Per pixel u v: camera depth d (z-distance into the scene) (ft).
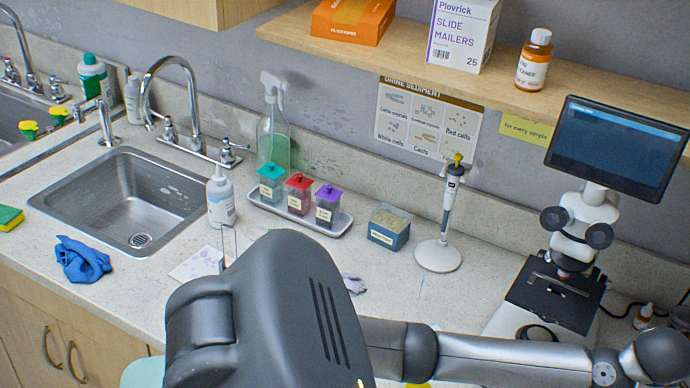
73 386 5.267
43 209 4.751
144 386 1.756
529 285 3.485
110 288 4.152
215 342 1.089
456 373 2.954
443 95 4.383
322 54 3.710
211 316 1.135
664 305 4.307
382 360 2.776
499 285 4.421
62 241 4.265
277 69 5.022
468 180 4.659
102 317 4.068
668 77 3.596
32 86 6.149
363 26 3.699
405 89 4.513
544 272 3.579
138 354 4.285
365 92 4.710
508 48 3.877
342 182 5.223
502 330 3.790
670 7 3.406
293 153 5.332
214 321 1.126
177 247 4.518
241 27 4.982
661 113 3.303
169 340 1.144
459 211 4.769
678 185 3.892
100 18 5.762
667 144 2.813
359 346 1.226
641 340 2.693
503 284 4.432
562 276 3.356
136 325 3.914
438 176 4.757
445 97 4.384
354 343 1.219
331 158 5.143
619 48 3.646
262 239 1.283
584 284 3.521
